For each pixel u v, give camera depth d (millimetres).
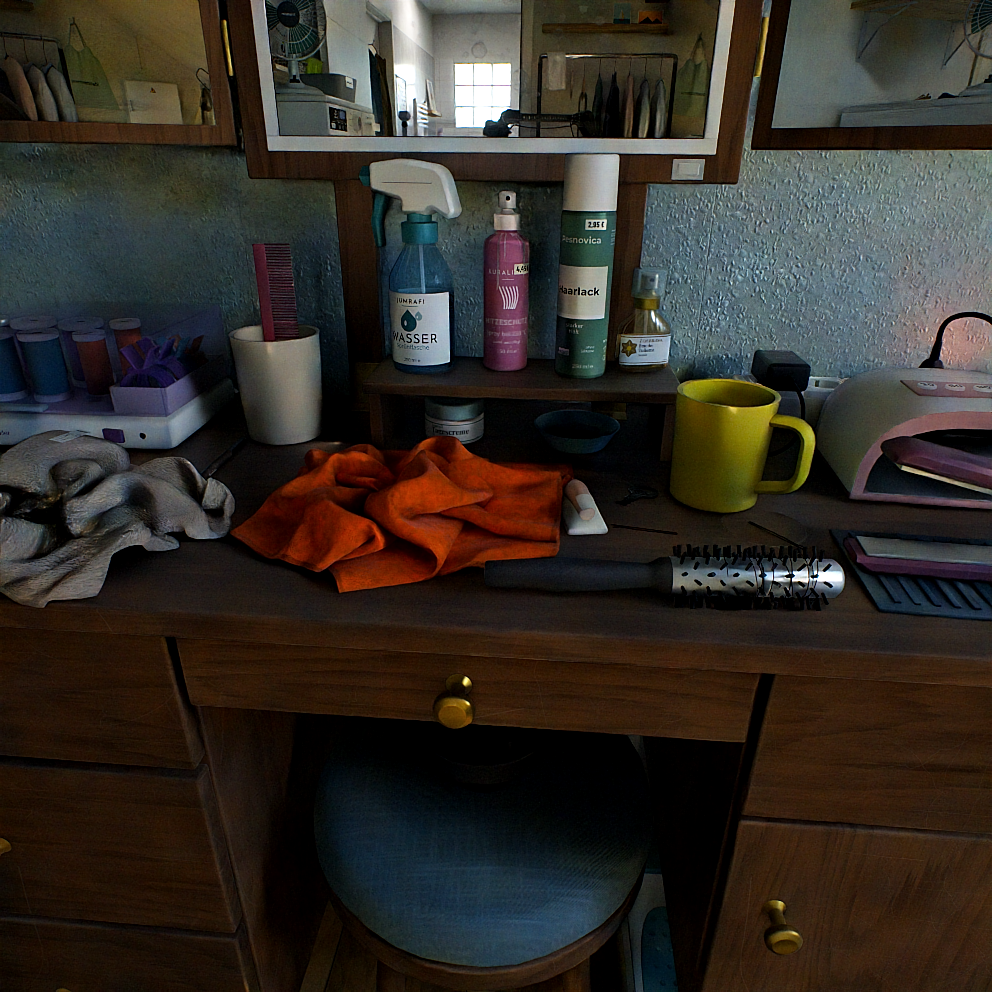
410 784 681
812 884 524
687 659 422
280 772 699
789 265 773
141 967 646
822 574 433
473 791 676
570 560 441
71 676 497
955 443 690
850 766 472
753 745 478
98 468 539
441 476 516
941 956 546
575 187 603
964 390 582
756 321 801
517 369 695
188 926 613
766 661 417
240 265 824
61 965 655
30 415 667
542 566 438
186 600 451
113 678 495
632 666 452
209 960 632
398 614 439
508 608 446
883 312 786
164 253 825
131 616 444
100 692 502
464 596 458
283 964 732
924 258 758
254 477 627
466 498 528
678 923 683
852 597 461
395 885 590
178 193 795
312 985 954
